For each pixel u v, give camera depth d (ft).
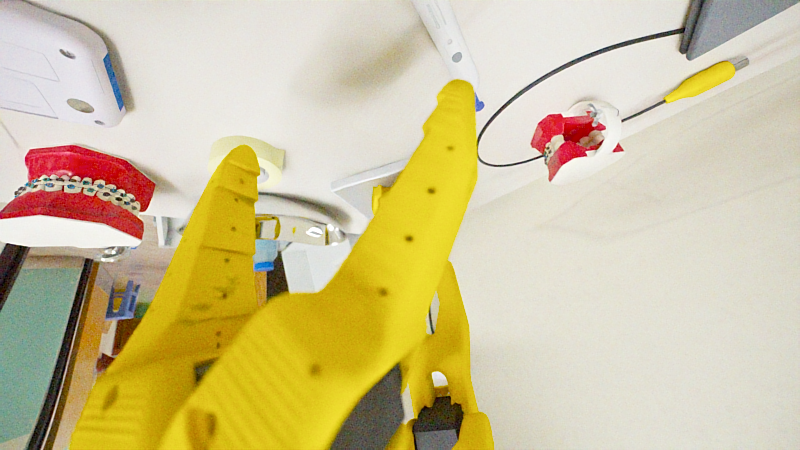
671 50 0.532
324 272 2.471
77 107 0.320
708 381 0.732
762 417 0.629
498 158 0.927
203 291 0.180
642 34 0.478
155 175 0.593
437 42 0.395
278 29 0.356
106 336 9.493
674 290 0.850
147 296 11.170
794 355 0.605
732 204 0.753
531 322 1.230
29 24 0.231
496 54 0.484
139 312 12.081
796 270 0.624
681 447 0.746
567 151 0.658
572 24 0.440
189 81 0.394
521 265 1.312
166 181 0.627
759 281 0.680
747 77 0.677
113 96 0.340
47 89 0.285
